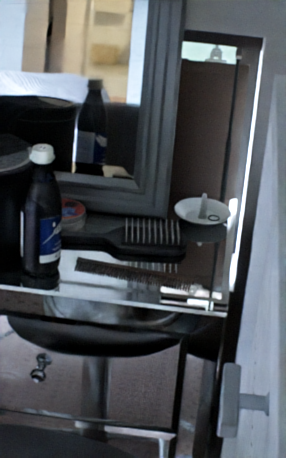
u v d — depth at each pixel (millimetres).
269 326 674
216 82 1660
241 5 1533
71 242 1493
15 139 1458
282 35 1548
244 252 1753
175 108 1510
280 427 364
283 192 562
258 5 1529
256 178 1679
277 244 503
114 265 1435
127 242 1475
